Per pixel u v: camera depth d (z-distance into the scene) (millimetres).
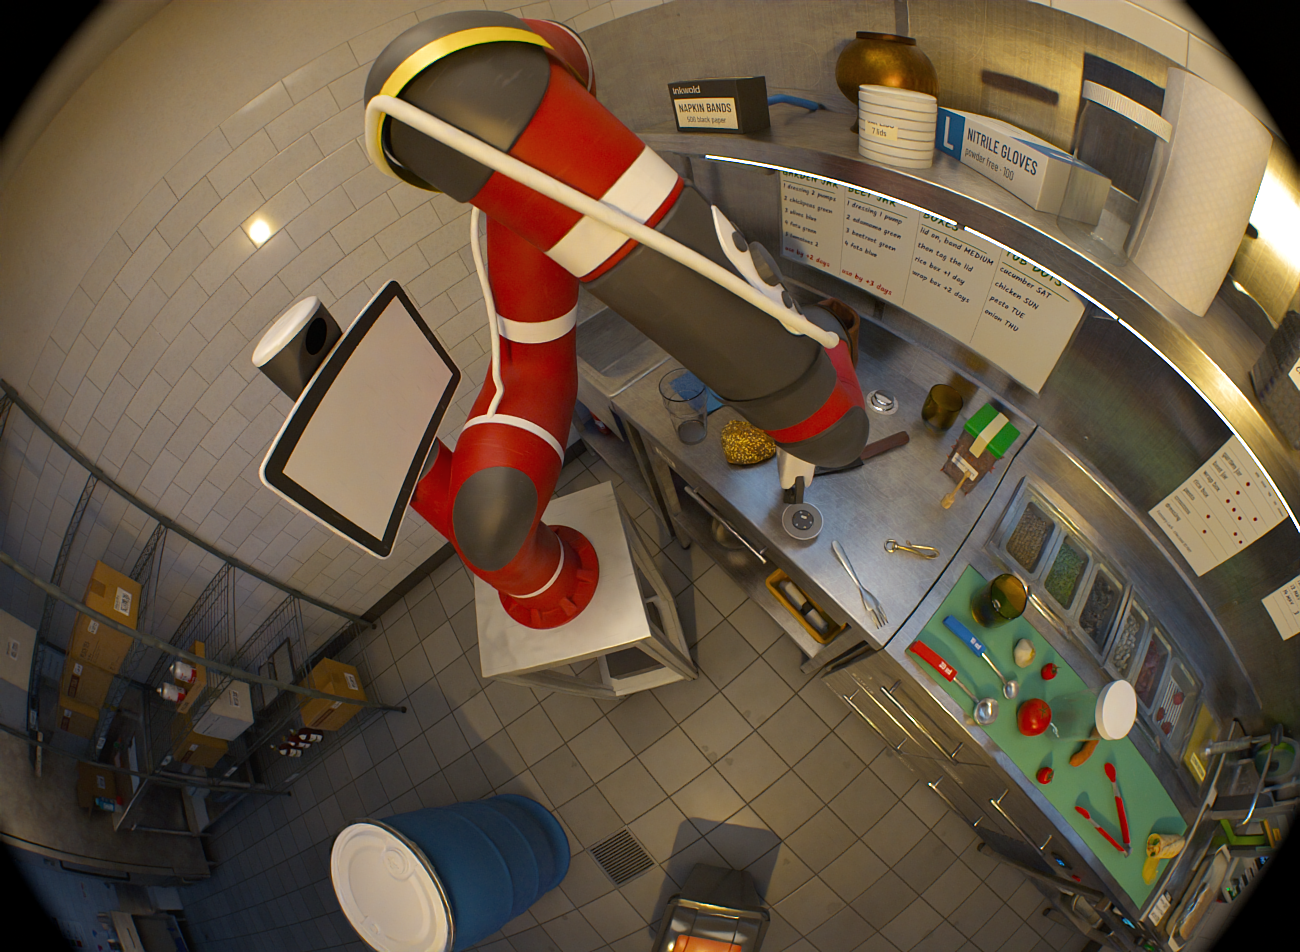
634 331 1305
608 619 685
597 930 938
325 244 804
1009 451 652
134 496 676
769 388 264
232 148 428
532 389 470
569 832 1185
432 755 1426
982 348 588
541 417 463
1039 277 397
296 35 313
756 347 237
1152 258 134
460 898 595
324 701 1263
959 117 254
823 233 732
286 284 793
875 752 1116
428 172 147
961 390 688
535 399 466
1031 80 180
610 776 1285
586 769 1313
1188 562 294
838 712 1230
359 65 498
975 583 557
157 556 822
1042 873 416
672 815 1166
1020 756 384
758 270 216
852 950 698
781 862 986
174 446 749
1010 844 520
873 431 760
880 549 638
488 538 432
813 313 392
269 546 1209
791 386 262
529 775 1331
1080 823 260
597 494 824
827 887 886
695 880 870
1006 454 653
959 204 256
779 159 387
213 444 863
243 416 906
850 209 632
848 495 704
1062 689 407
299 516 1251
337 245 831
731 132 423
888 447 716
